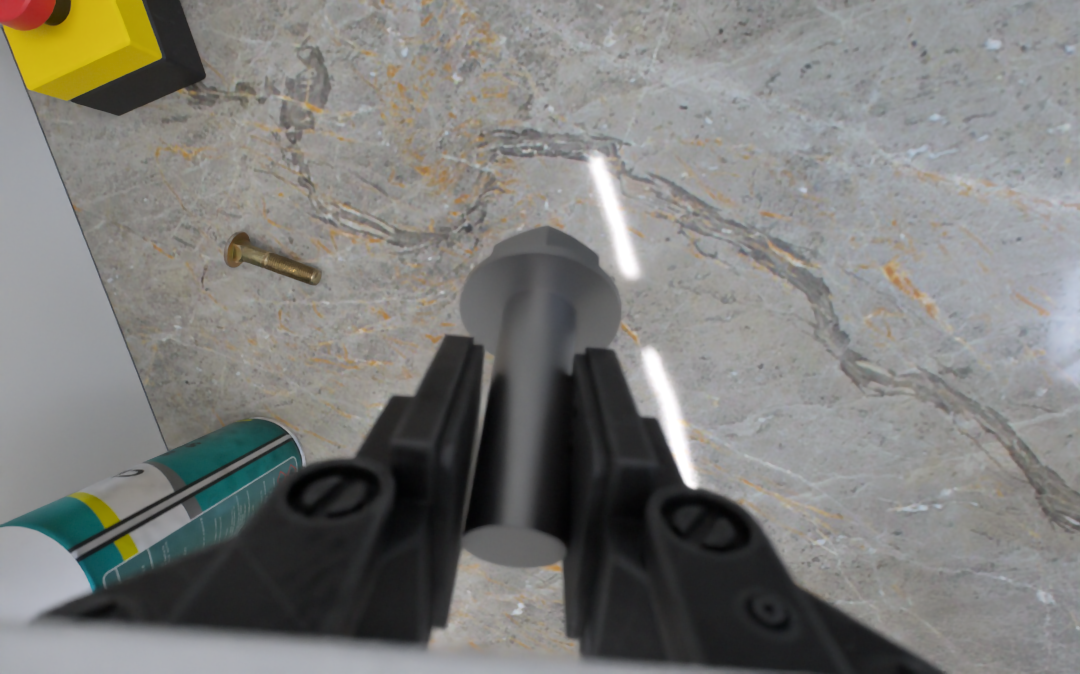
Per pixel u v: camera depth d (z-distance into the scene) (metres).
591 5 0.282
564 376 0.096
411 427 0.062
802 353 0.293
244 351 0.342
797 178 0.280
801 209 0.282
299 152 0.317
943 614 0.303
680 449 0.311
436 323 0.321
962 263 0.275
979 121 0.264
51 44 0.271
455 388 0.074
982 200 0.269
